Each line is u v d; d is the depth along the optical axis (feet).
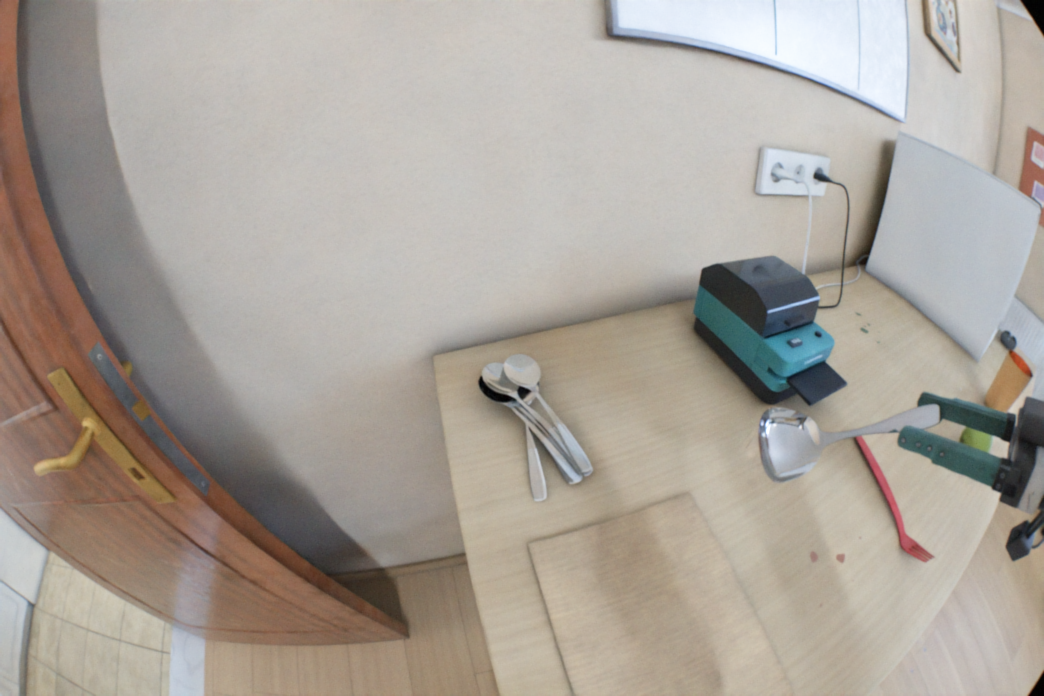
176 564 1.373
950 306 1.416
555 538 1.045
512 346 1.816
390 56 1.040
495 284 1.749
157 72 0.724
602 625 0.816
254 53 0.862
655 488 1.149
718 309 1.526
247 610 1.905
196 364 1.543
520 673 0.743
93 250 0.997
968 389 1.089
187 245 1.205
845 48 1.137
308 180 1.242
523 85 1.223
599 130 1.398
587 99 1.303
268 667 2.467
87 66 0.504
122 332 1.283
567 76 1.228
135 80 0.690
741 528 0.974
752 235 1.925
